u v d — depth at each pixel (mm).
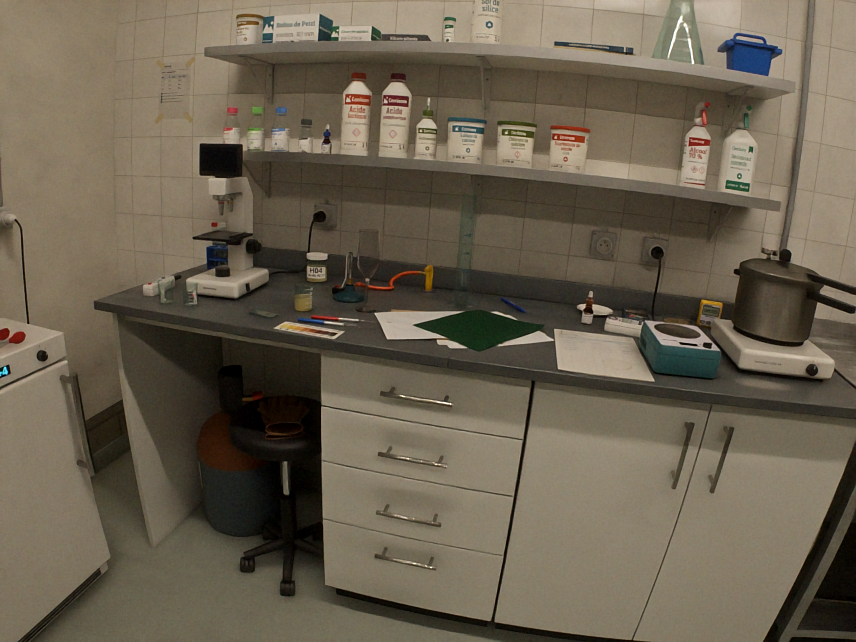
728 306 1578
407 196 1733
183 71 1785
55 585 1220
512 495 1277
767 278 1185
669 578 1249
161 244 1989
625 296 1644
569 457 1219
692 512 1188
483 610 1397
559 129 1412
